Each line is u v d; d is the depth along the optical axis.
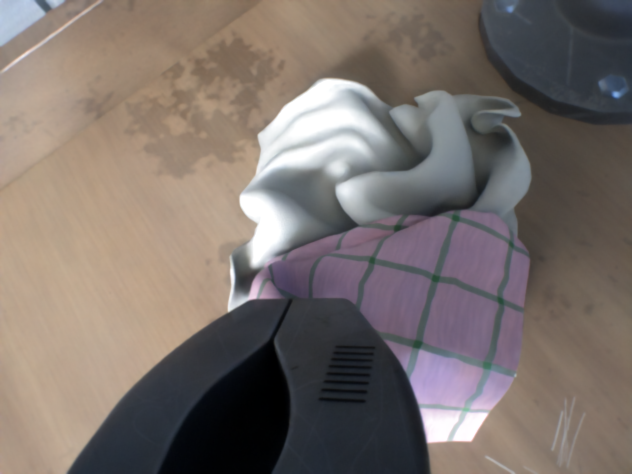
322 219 0.256
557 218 0.244
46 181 0.300
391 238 0.200
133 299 0.267
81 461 0.090
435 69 0.281
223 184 0.280
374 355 0.111
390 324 0.183
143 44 0.291
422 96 0.259
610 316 0.226
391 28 0.294
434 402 0.188
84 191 0.293
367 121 0.249
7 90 0.262
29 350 0.267
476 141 0.255
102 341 0.262
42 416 0.255
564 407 0.218
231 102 0.296
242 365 0.114
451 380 0.181
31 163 0.306
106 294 0.270
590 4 0.235
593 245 0.237
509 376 0.177
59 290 0.276
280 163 0.256
